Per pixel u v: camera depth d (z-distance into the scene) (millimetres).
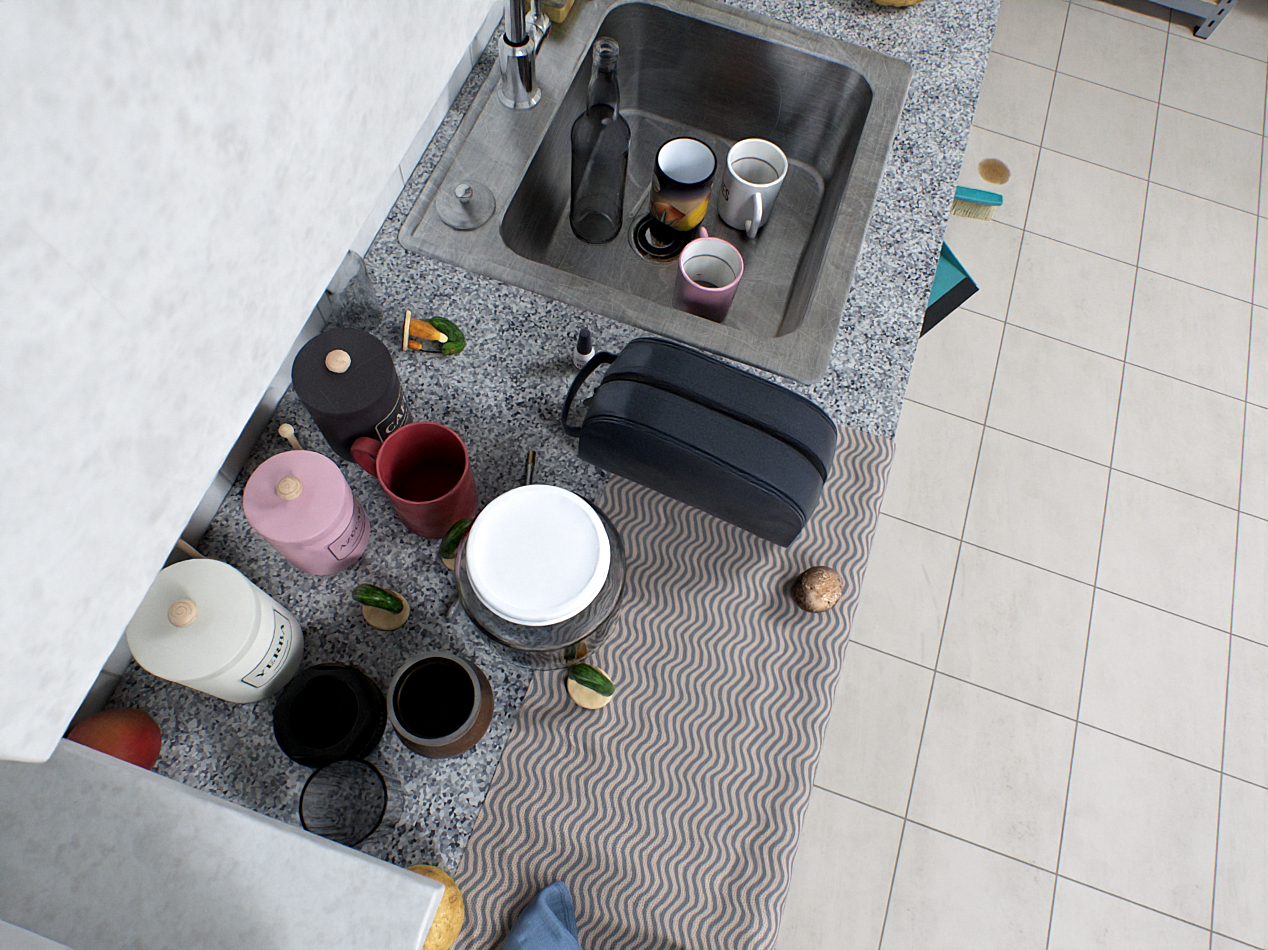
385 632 785
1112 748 1696
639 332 926
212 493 800
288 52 172
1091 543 1860
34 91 120
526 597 644
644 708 776
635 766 757
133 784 322
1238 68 2457
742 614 816
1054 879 1596
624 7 1117
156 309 160
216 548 803
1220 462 1961
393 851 718
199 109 153
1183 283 2148
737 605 819
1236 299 2142
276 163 181
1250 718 1740
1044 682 1736
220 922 307
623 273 1157
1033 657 1754
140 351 160
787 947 1520
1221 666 1777
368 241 937
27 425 139
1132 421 1985
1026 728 1698
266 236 187
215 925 307
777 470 722
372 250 940
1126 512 1895
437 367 892
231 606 648
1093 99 2366
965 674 1730
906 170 1040
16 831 313
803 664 800
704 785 755
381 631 785
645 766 757
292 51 174
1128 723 1718
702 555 835
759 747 771
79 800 319
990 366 2012
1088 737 1701
